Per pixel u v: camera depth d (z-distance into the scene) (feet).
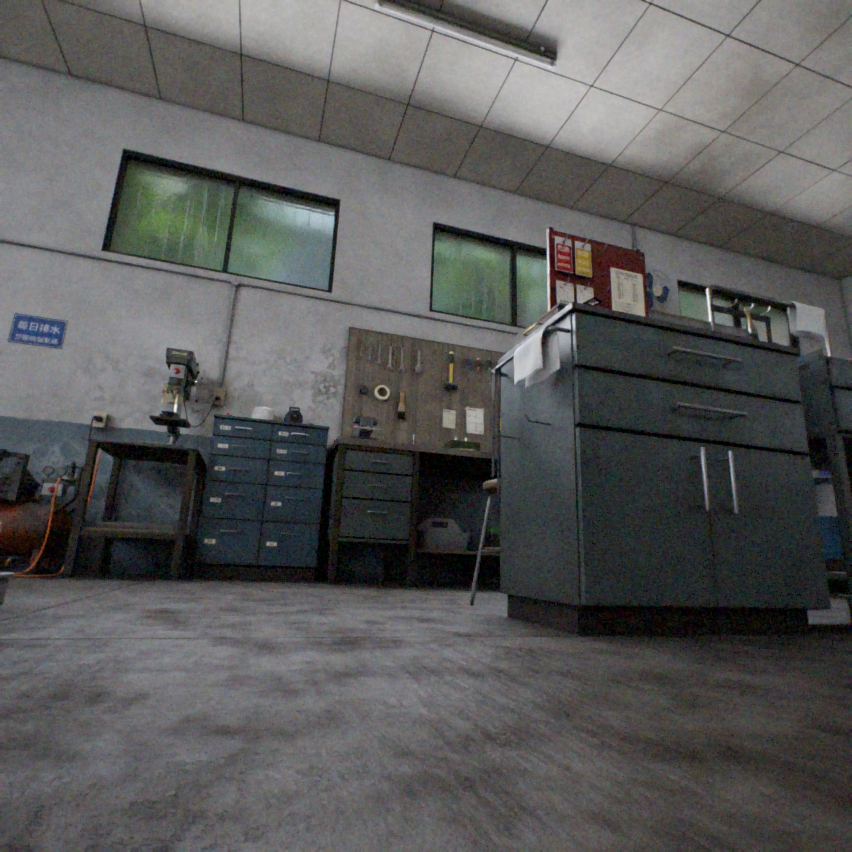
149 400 11.393
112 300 11.612
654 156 14.162
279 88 12.548
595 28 10.840
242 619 4.227
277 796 1.188
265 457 10.576
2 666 2.315
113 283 11.698
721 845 1.054
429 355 13.606
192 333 11.987
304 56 11.719
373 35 11.174
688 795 1.281
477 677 2.477
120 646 2.885
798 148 13.703
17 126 11.808
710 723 1.888
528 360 4.751
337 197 13.919
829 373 5.442
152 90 12.744
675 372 4.753
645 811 1.188
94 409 11.024
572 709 1.997
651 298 15.733
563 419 4.524
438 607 5.957
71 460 10.689
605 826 1.112
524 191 15.697
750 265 18.363
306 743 1.527
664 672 2.775
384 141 14.026
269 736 1.572
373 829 1.062
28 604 4.657
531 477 4.955
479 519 13.141
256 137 13.577
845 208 15.877
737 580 4.452
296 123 13.550
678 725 1.848
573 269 6.416
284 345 12.587
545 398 4.864
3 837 0.979
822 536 5.491
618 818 1.149
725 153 13.963
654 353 4.726
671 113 12.833
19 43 11.677
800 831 1.124
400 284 13.924
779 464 4.897
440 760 1.439
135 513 10.832
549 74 11.905
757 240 17.565
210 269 12.508
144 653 2.722
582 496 4.166
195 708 1.819
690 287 17.398
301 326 12.823
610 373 4.528
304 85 12.440
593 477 4.237
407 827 1.075
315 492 10.727
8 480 9.323
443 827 1.081
